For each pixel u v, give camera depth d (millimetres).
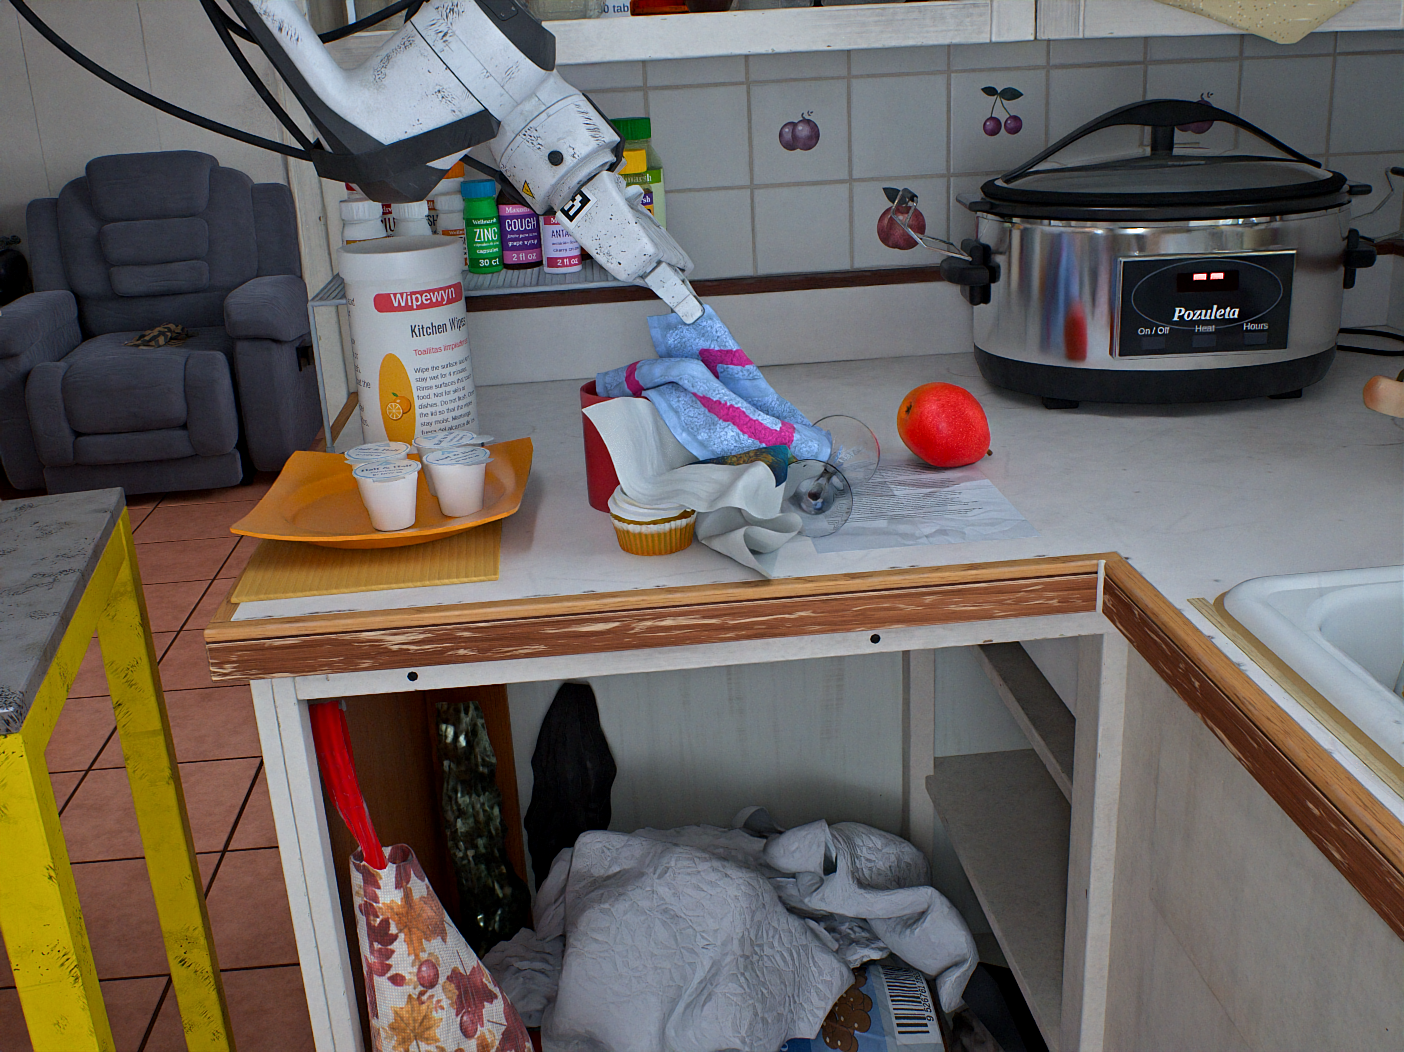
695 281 1580
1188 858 938
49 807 806
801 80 1526
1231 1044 894
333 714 1068
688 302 1089
